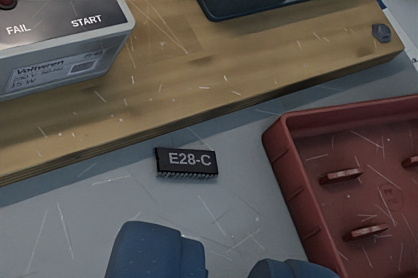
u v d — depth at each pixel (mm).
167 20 441
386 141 495
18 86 364
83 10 361
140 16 433
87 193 391
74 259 373
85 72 387
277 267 97
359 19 513
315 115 452
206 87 431
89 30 357
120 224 391
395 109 498
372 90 515
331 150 471
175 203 411
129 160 410
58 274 366
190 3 454
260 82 450
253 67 453
